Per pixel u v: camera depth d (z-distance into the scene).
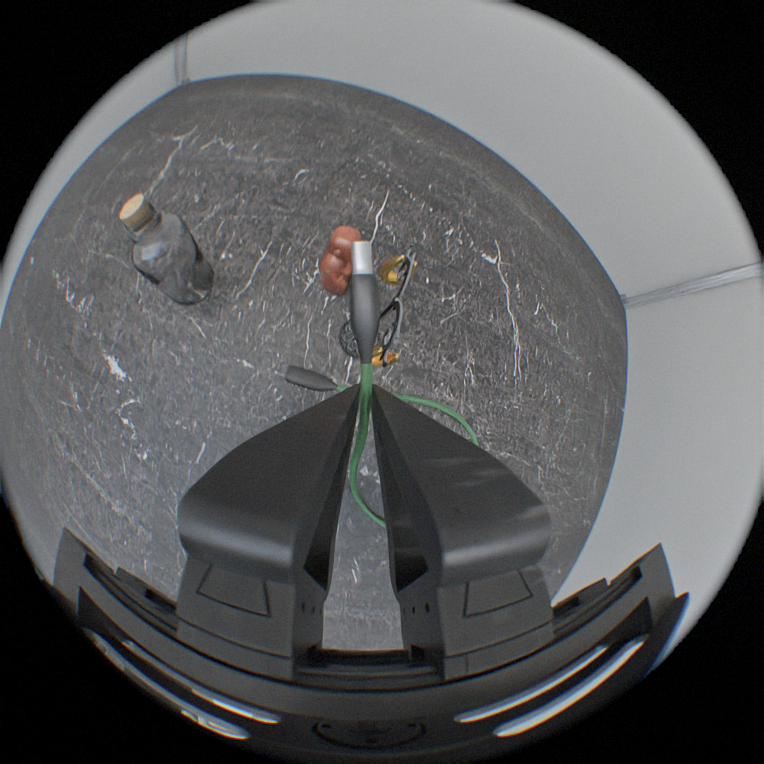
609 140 0.110
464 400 0.204
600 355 0.304
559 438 0.248
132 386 0.120
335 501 0.064
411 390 0.189
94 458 0.095
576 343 0.275
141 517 0.109
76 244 0.075
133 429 0.118
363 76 0.182
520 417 0.225
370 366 0.084
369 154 0.196
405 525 0.060
